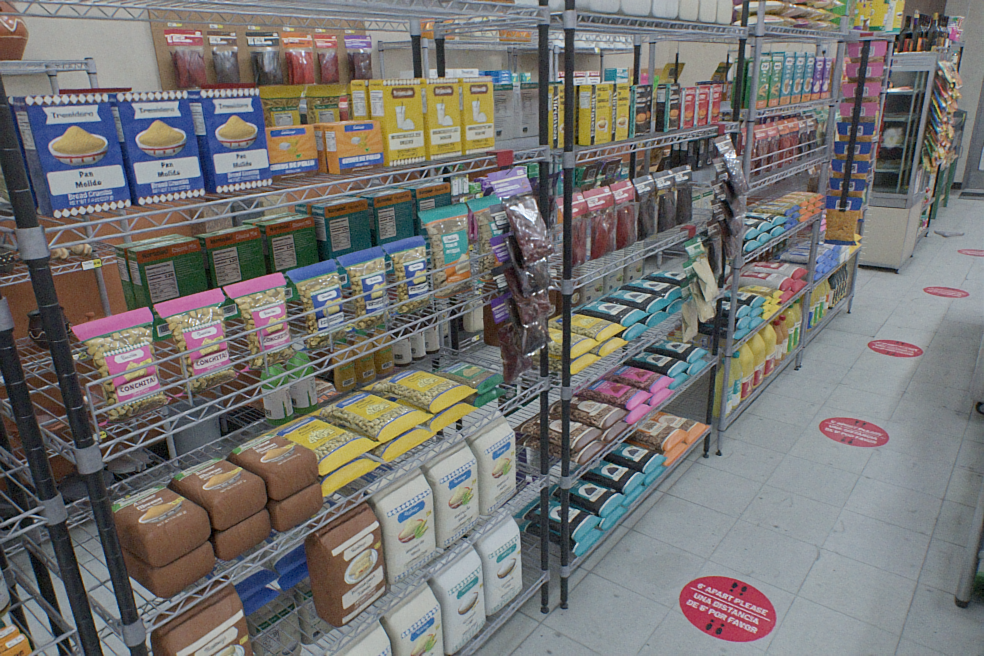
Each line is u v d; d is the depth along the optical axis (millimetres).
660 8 2003
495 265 1736
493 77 4029
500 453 1882
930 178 6611
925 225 6918
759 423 3441
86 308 2865
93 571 2532
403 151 1435
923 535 2587
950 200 8880
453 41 3831
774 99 2844
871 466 3042
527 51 4812
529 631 2196
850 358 4174
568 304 1922
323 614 1538
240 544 1261
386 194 1797
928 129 5542
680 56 6401
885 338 4463
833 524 2665
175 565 1162
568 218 1839
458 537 1805
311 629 1927
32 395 2769
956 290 5359
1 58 2243
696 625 2199
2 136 854
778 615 2230
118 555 1075
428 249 1956
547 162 1772
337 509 1517
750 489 2903
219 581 1310
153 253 1370
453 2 1495
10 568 1385
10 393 946
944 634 2136
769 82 2770
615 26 1822
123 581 1088
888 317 4833
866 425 3389
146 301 1377
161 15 2852
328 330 1317
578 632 2186
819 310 4269
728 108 2820
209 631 1251
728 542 2581
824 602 2278
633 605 2290
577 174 5088
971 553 2169
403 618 1719
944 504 2765
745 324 3031
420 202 1896
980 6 8921
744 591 2336
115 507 1183
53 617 1277
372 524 1544
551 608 2288
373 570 1566
